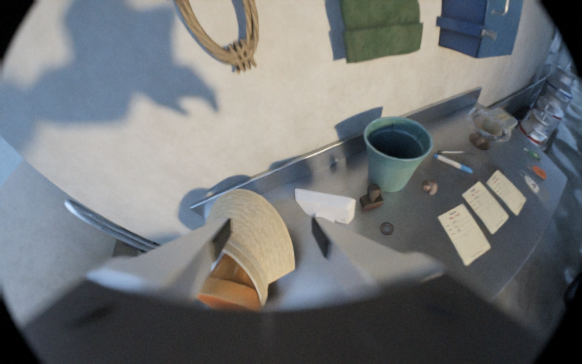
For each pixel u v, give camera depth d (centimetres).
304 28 25.6
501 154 34.2
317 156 49.6
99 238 122.0
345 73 34.5
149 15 15.9
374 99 41.8
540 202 20.0
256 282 27.8
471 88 46.8
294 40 26.9
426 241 31.6
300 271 37.0
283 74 31.5
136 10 14.3
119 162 32.2
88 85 18.1
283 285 35.9
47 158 20.6
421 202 37.5
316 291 33.1
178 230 59.8
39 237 55.9
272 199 52.7
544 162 23.5
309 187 51.4
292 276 36.7
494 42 18.6
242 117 36.0
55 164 22.9
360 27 22.5
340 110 41.9
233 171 46.8
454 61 36.0
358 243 6.5
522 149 30.5
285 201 50.8
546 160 23.2
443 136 47.1
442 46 30.3
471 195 32.6
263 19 22.8
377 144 43.8
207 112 32.6
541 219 18.0
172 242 6.0
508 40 17.5
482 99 54.2
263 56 27.9
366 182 46.5
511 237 21.7
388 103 43.9
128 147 30.8
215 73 27.5
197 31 17.9
